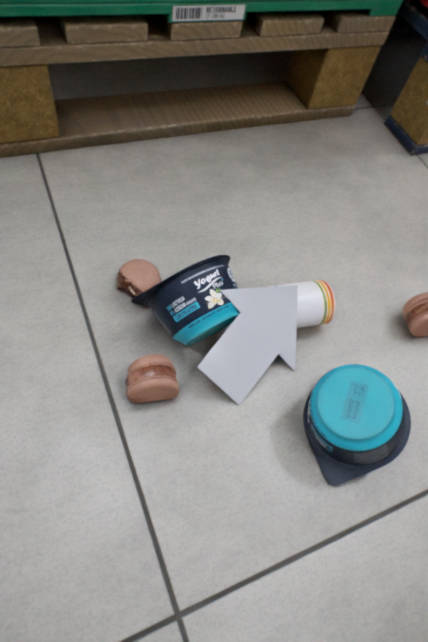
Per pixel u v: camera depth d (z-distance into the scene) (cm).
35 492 38.4
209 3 52.2
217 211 59.6
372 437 37.9
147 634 34.6
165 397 43.5
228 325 50.5
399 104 73.0
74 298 49.1
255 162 66.3
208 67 77.9
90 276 50.9
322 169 68.0
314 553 39.5
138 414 43.5
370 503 42.6
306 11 59.8
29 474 39.0
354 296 55.8
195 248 55.6
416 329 51.5
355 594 38.3
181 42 54.6
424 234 64.0
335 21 61.9
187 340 43.8
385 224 63.8
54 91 67.5
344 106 74.8
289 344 47.6
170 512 39.3
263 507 40.8
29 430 41.0
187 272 41.6
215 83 75.6
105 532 37.7
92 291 49.9
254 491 41.4
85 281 50.5
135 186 59.6
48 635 33.5
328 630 36.6
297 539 39.8
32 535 36.7
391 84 85.2
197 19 53.1
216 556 38.1
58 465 39.8
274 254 57.2
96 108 63.8
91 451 40.9
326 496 42.3
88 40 50.4
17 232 52.5
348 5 59.3
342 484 43.1
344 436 38.3
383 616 37.8
